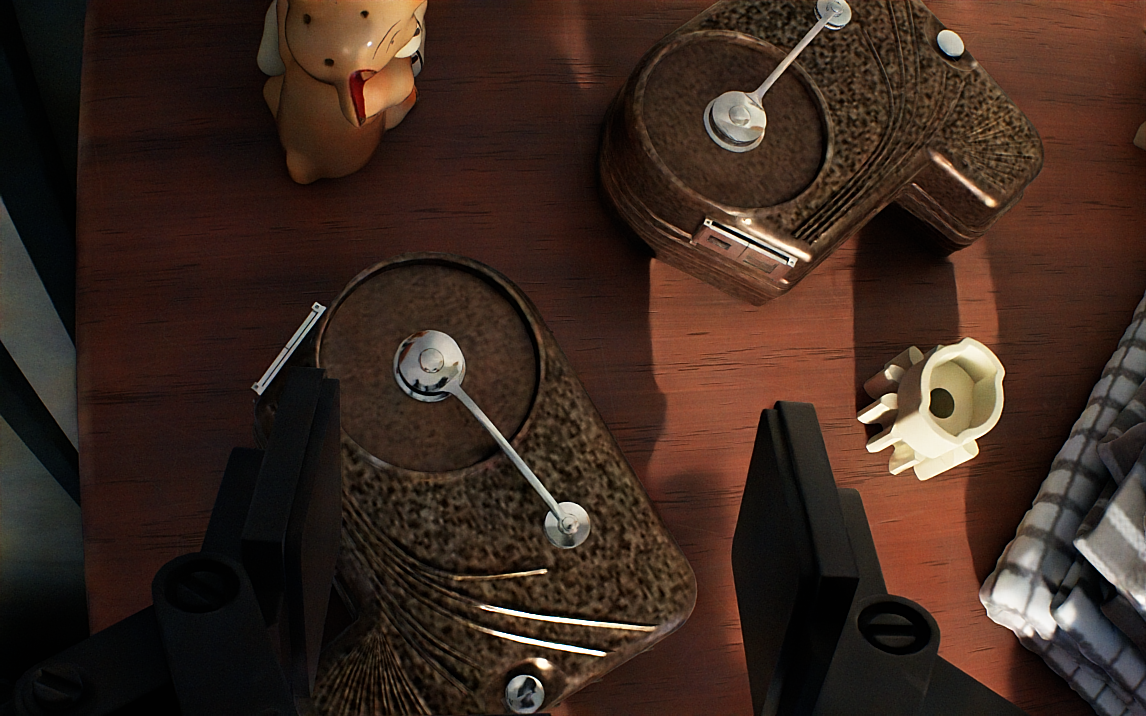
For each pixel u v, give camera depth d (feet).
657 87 0.972
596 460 0.882
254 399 0.882
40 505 3.852
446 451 0.870
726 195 0.960
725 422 1.051
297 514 0.517
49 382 2.627
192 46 1.042
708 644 1.002
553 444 0.879
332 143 0.965
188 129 1.023
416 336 0.870
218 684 0.444
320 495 0.559
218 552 0.526
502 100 1.084
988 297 1.133
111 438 0.950
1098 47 1.246
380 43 0.858
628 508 0.878
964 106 1.021
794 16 1.008
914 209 1.074
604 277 1.061
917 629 0.508
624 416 1.035
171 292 0.987
